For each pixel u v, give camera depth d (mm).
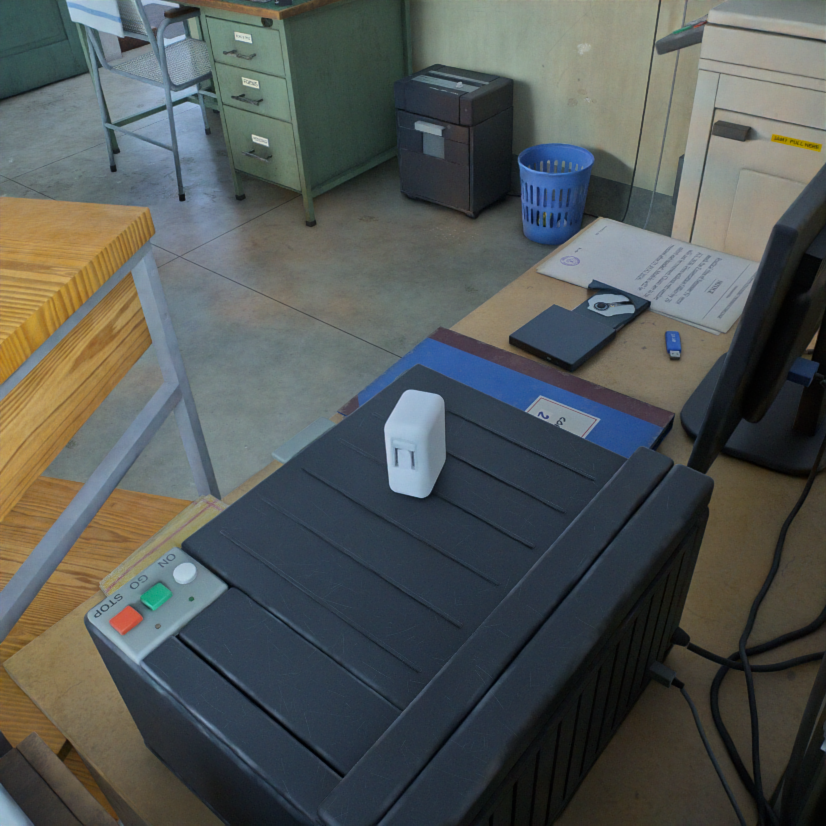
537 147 2835
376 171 3389
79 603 1146
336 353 2402
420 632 526
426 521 599
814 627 736
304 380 2309
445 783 430
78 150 3741
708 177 1777
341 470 645
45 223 931
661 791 636
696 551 628
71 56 4537
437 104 2799
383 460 652
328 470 646
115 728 699
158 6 5792
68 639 772
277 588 558
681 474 597
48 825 469
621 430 930
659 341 1096
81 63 4595
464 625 528
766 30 1549
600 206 2961
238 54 2728
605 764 655
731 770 645
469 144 2810
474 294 2615
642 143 2725
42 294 808
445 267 2755
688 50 2466
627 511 572
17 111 4208
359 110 3020
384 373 1034
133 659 523
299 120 2783
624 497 582
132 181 3436
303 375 2327
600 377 1042
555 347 1071
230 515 613
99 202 3292
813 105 1563
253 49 2727
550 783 553
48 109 4205
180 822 635
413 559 572
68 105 4236
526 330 1105
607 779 645
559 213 2968
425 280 2696
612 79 2674
